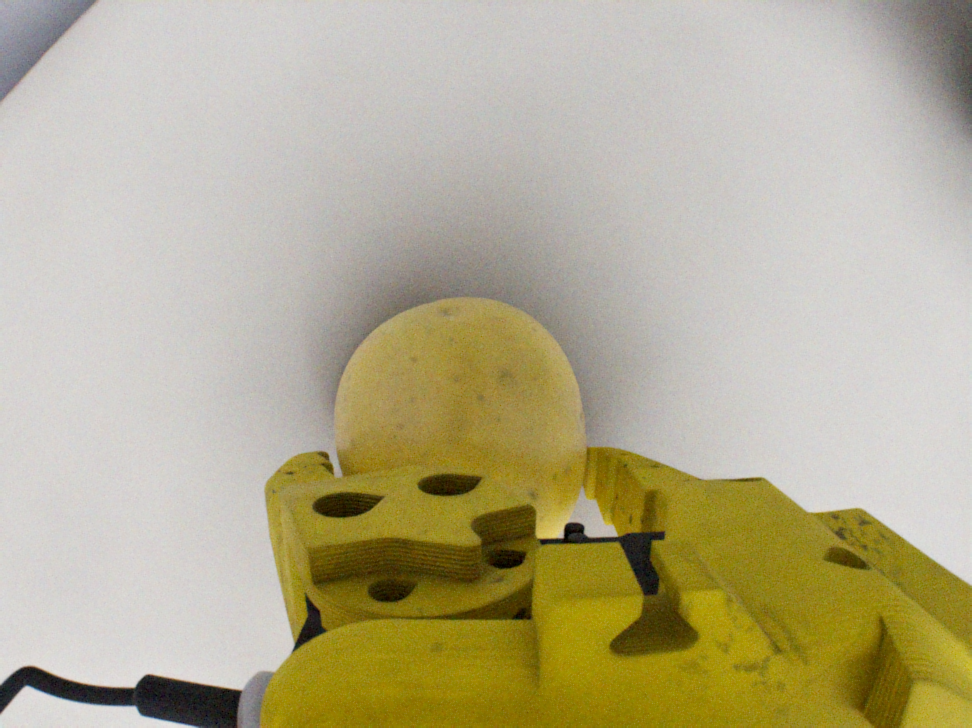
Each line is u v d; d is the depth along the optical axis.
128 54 0.150
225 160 0.145
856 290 0.134
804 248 0.135
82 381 0.144
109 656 0.140
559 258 0.139
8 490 0.144
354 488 0.052
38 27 0.162
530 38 0.142
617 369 0.137
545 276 0.139
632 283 0.138
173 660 0.139
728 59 0.139
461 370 0.096
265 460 0.140
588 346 0.137
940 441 0.130
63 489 0.143
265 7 0.148
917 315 0.133
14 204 0.149
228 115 0.146
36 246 0.148
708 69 0.139
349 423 0.101
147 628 0.139
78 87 0.150
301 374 0.141
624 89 0.140
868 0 0.138
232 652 0.138
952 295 0.132
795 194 0.136
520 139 0.141
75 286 0.146
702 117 0.139
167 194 0.146
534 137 0.141
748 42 0.139
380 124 0.143
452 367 0.096
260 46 0.147
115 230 0.146
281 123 0.145
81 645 0.140
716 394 0.135
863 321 0.134
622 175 0.139
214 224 0.144
